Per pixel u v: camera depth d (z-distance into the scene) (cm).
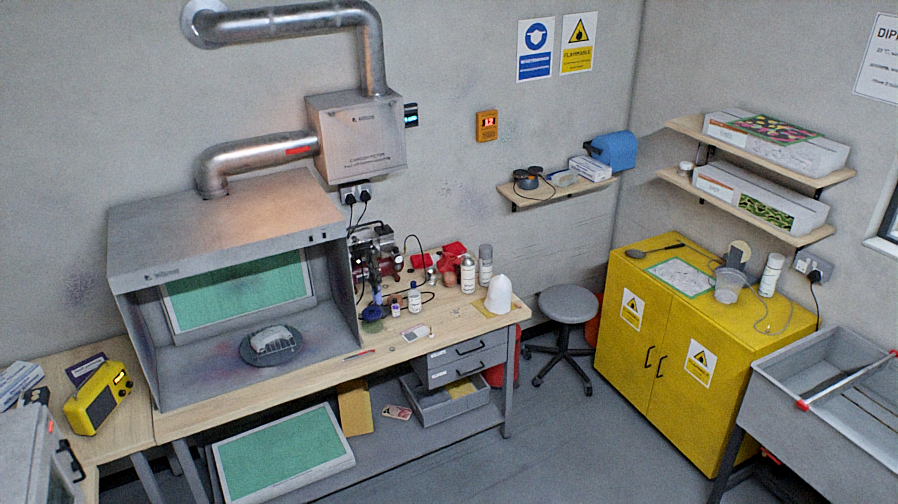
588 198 348.7
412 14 249.8
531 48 283.3
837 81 222.8
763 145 235.0
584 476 292.5
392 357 240.3
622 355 319.3
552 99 303.4
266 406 222.4
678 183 279.6
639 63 315.0
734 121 248.6
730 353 248.1
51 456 166.4
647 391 307.0
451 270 289.6
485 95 284.4
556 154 321.8
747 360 240.5
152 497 222.9
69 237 229.0
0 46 191.4
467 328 255.0
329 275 269.7
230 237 204.5
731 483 264.5
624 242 364.5
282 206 223.9
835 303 246.5
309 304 269.1
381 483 292.3
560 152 322.4
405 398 318.9
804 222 229.6
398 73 259.3
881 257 224.2
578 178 318.1
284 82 239.1
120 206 228.0
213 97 229.4
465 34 265.0
